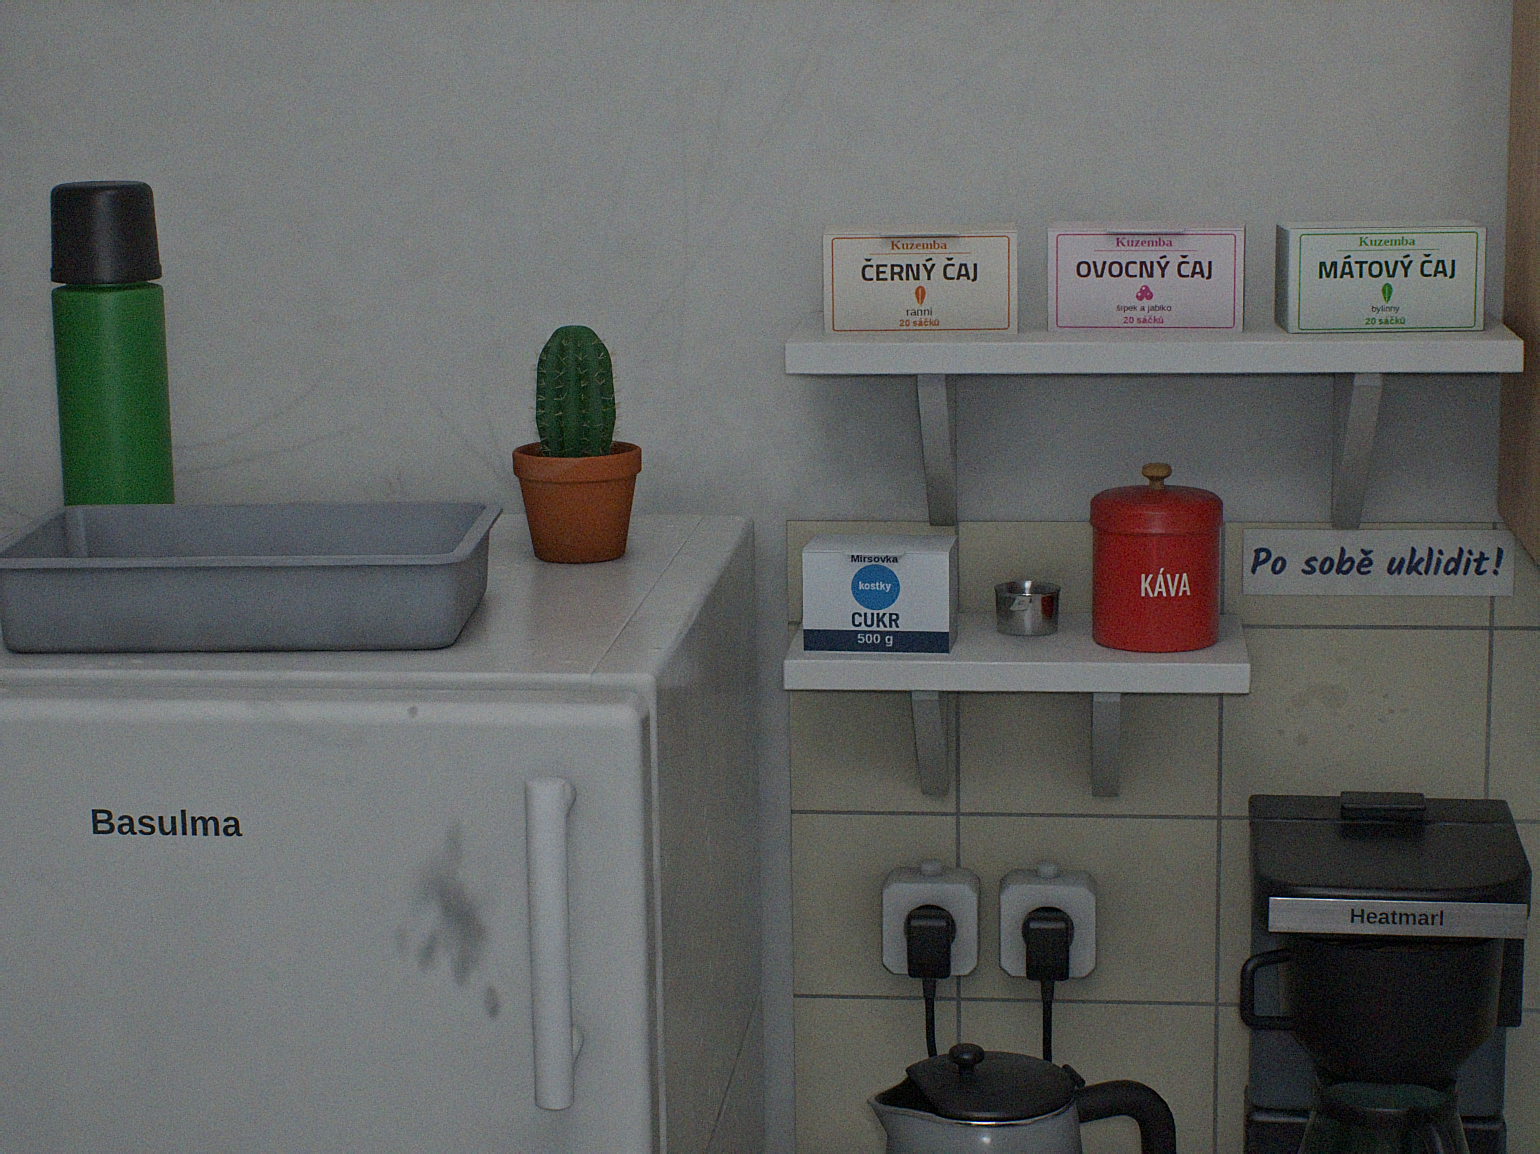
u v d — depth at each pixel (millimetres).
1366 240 2069
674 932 1834
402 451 2330
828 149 2250
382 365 2319
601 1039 1724
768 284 2275
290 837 1721
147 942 1743
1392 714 2283
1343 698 2284
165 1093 1760
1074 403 2267
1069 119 2227
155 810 1727
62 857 1738
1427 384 2236
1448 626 2265
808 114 2247
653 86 2255
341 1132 1753
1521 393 2113
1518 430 2127
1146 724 2304
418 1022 1734
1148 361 2055
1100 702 2158
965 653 2161
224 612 1815
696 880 1937
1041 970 2286
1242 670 2115
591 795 1697
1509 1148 2338
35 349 2346
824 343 2077
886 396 2281
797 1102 2393
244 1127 1759
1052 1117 1951
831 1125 2394
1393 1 2186
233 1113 1758
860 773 2336
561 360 2063
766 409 2293
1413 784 2291
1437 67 2192
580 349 2067
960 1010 2364
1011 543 2289
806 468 2299
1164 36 2208
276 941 1734
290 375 2328
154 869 1734
